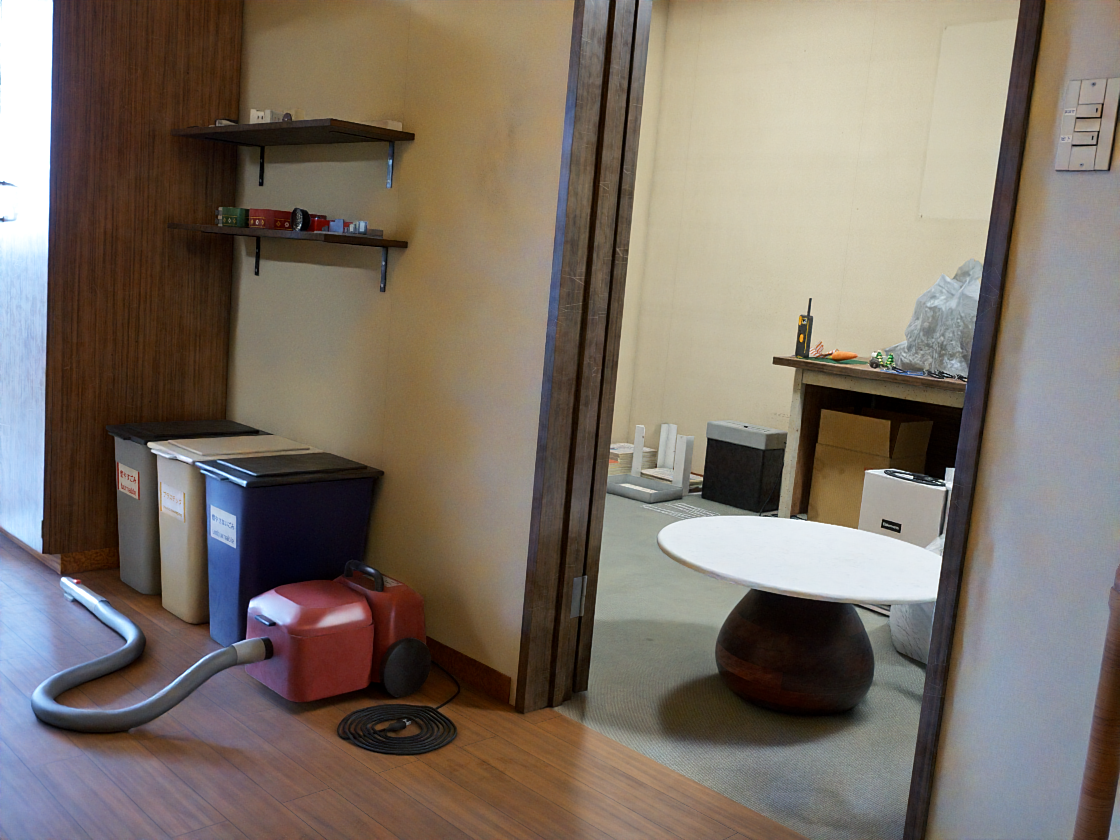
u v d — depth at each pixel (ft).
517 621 7.897
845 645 8.142
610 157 7.471
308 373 9.819
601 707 8.070
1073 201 5.006
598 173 7.445
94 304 9.857
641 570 11.913
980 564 5.388
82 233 9.683
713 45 16.528
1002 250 5.210
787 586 7.459
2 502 10.635
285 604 7.616
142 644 8.262
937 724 5.542
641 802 6.668
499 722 7.650
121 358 10.108
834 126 15.092
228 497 8.320
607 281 7.703
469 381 8.186
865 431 12.832
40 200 9.586
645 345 17.739
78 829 5.828
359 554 8.936
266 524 8.262
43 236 9.567
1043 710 5.192
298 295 9.892
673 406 17.362
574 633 8.068
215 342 10.729
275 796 6.356
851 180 14.935
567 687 8.112
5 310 10.360
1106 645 4.290
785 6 15.588
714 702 8.354
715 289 16.675
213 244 10.550
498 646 8.060
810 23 15.304
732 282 16.440
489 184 7.937
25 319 9.974
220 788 6.394
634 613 10.379
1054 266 5.078
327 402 9.610
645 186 17.419
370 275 9.063
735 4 16.209
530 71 7.579
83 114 9.526
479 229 8.036
